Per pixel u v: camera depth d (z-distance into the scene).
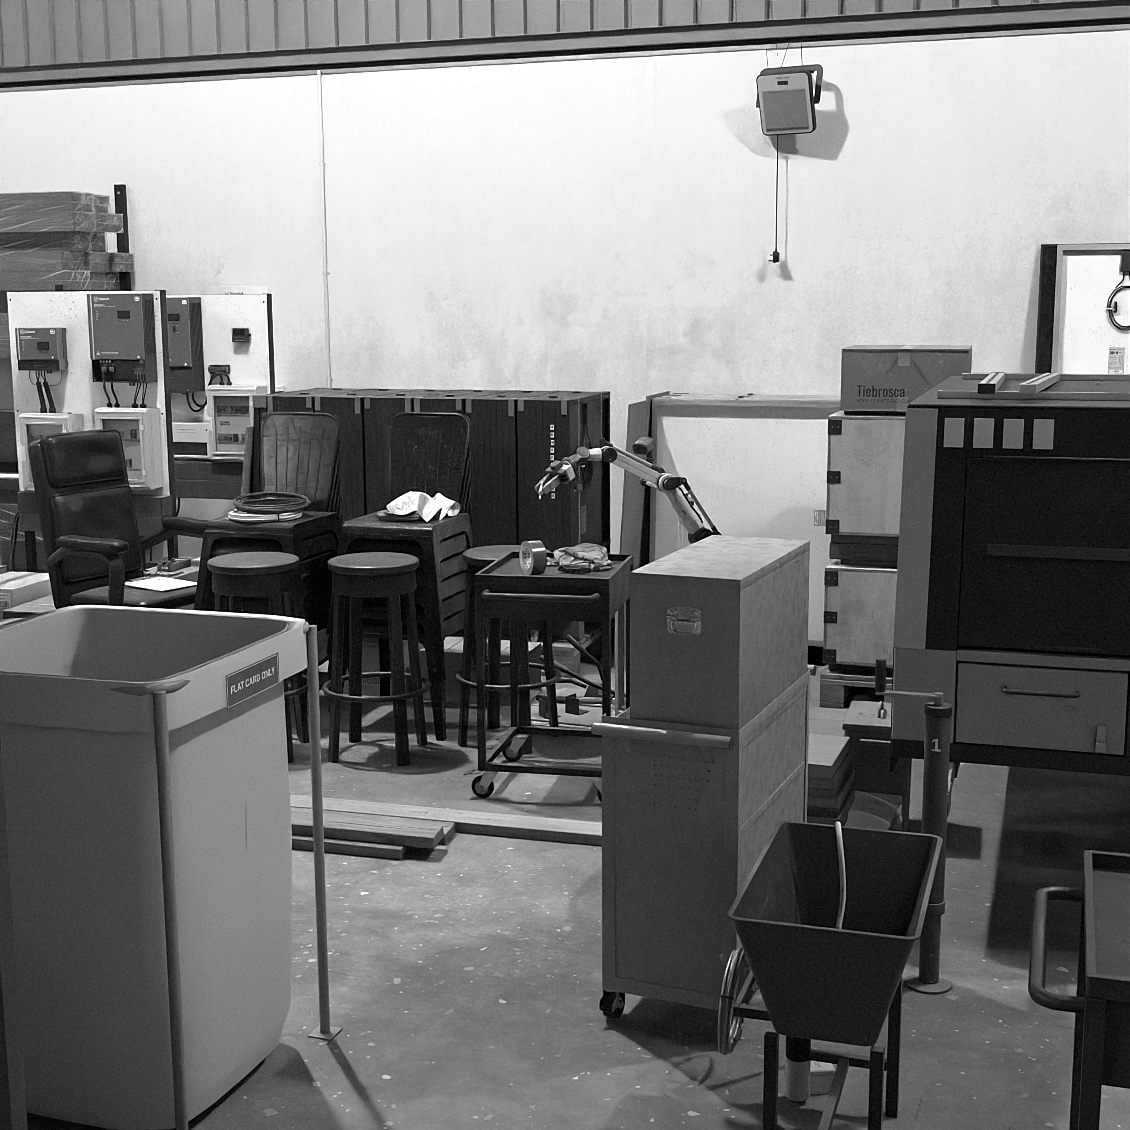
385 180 8.880
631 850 3.604
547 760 5.804
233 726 3.218
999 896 4.460
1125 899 2.280
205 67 9.148
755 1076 3.438
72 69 9.421
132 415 7.784
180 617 3.578
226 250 9.261
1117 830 5.003
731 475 7.288
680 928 3.585
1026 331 7.941
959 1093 3.359
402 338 9.004
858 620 6.430
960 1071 3.454
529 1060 3.518
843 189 8.107
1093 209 7.750
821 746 4.287
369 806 5.171
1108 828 5.022
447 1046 3.586
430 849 4.872
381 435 7.198
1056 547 3.985
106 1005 3.088
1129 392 4.187
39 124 9.514
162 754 2.918
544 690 6.807
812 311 8.257
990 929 4.228
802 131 8.016
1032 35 7.708
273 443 6.516
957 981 3.908
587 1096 3.357
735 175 8.267
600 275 8.581
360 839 4.834
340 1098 3.355
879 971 2.828
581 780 5.560
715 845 3.517
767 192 8.229
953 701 4.069
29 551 8.285
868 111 8.006
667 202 8.402
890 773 4.841
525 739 5.766
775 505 7.238
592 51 8.496
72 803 3.038
